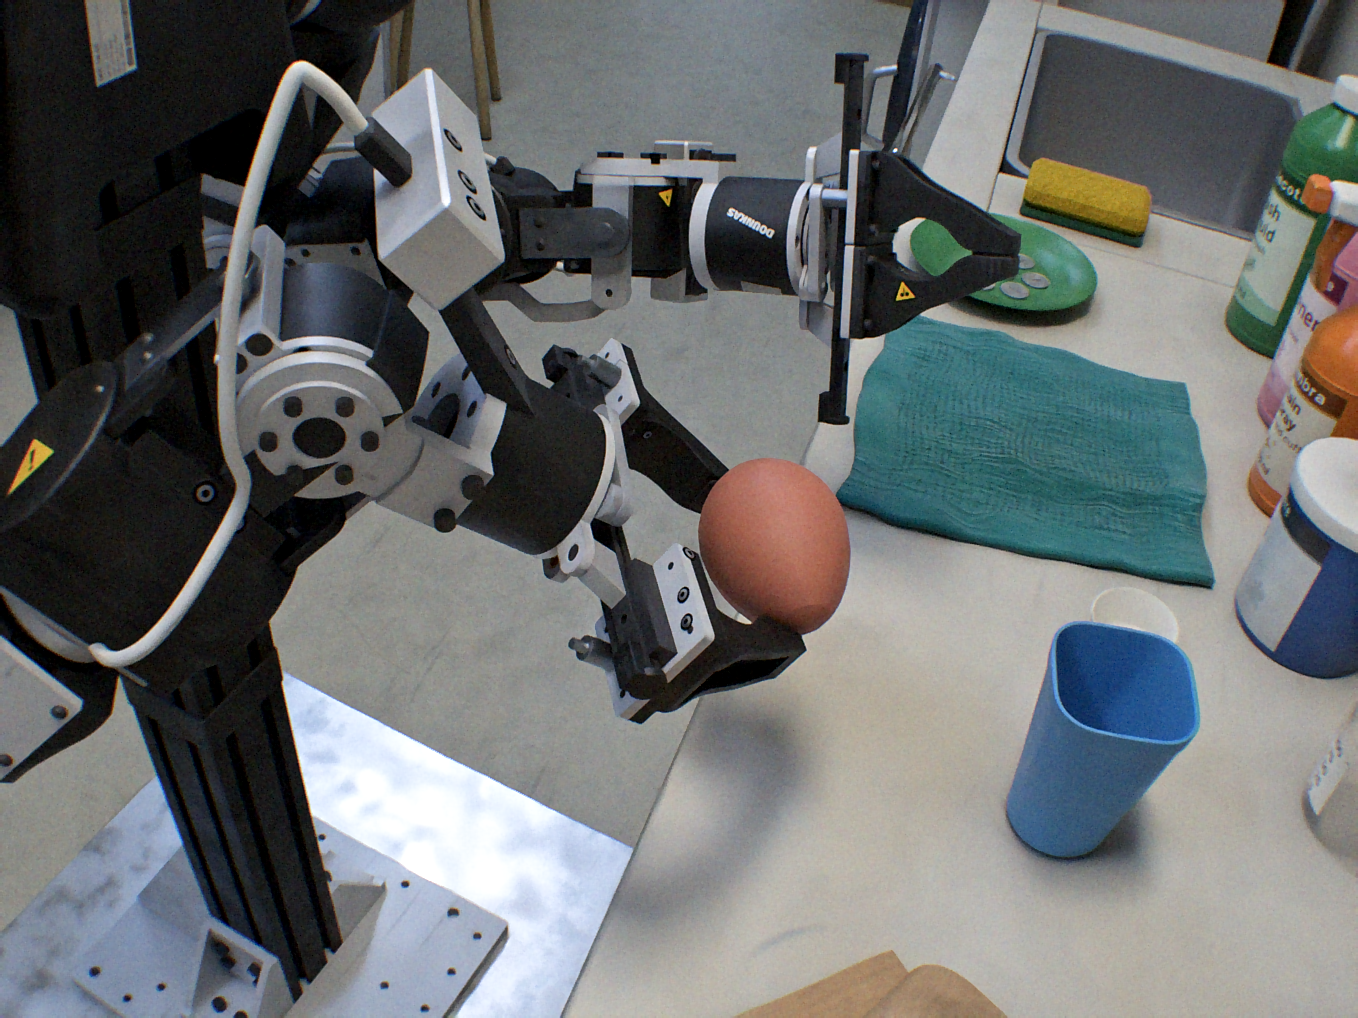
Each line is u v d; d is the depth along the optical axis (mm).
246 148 499
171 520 366
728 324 2429
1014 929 510
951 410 789
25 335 481
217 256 636
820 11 3994
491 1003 844
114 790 1472
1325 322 687
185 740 629
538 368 2256
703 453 514
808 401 2255
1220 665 643
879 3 4138
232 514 364
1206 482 768
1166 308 939
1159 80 1441
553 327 2364
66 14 345
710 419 2186
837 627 641
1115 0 1754
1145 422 799
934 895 521
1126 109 1478
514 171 643
